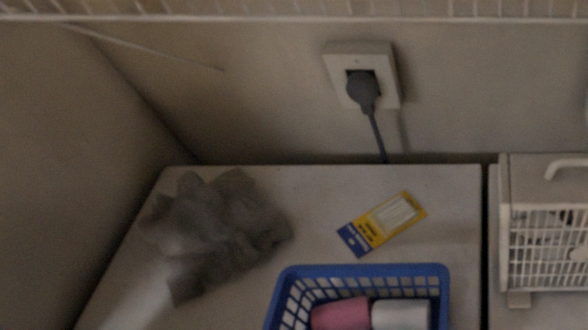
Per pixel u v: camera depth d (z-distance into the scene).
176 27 0.719
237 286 0.719
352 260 0.753
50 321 0.659
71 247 0.692
